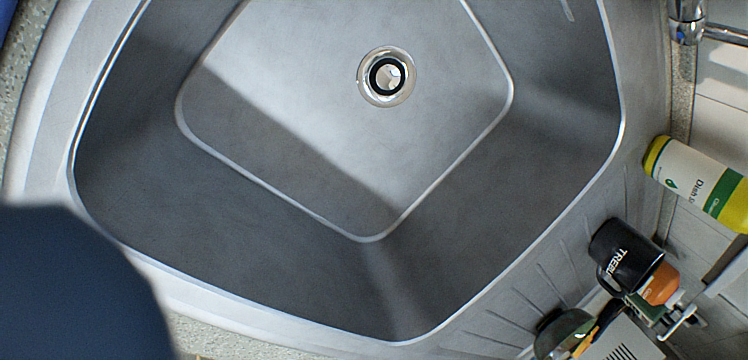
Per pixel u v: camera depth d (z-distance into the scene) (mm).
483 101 375
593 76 229
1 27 62
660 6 175
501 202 339
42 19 76
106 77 103
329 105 319
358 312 303
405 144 375
